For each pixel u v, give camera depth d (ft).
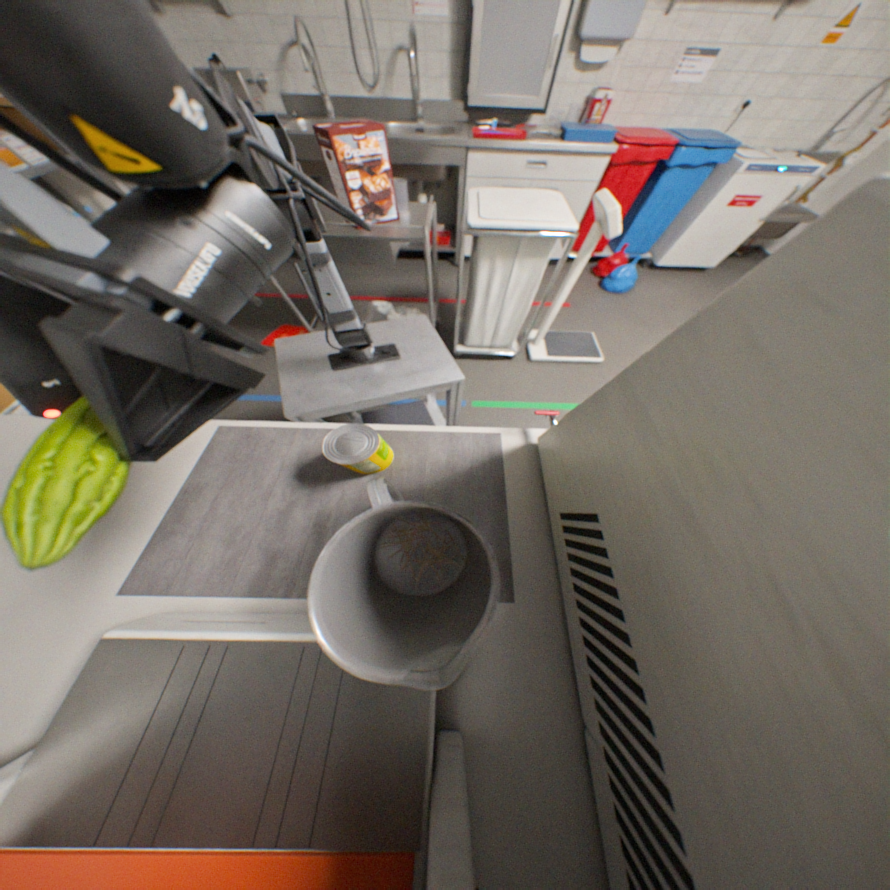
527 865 0.742
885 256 0.295
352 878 0.595
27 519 0.347
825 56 5.006
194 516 1.222
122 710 0.729
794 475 0.363
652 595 0.597
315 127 2.455
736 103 5.600
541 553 1.176
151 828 0.626
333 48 5.040
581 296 7.099
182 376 0.450
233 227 0.440
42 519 0.352
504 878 0.730
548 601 1.080
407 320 2.577
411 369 2.224
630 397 0.700
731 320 0.455
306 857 0.608
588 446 0.897
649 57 5.061
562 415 4.945
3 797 0.651
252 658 0.794
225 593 1.065
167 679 0.765
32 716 0.872
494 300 4.151
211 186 0.413
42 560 0.342
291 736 0.711
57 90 0.258
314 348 2.333
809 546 0.345
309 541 1.177
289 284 7.066
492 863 0.742
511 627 1.031
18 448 1.387
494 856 0.748
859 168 6.497
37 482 0.369
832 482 0.327
